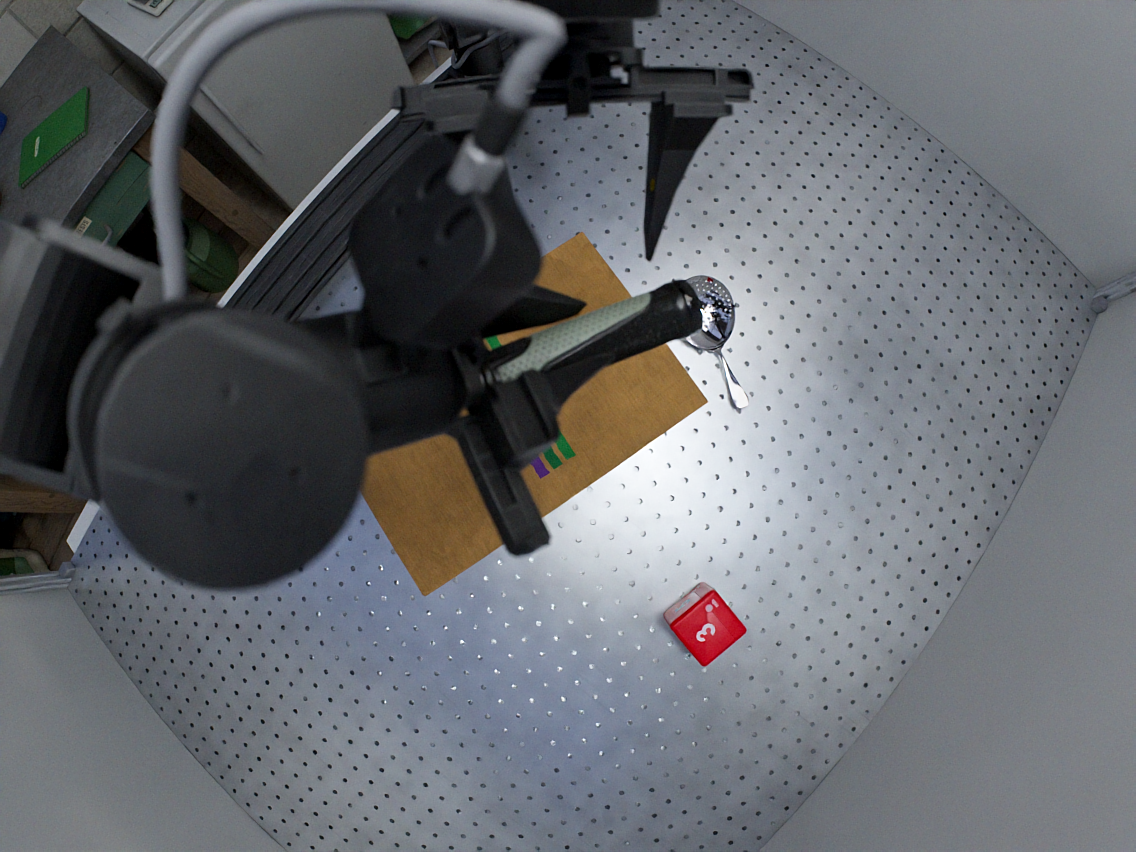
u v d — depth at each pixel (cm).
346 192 62.6
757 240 63.6
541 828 54.7
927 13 50.7
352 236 15.0
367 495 60.2
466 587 58.8
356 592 58.9
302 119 120.5
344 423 11.7
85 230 77.7
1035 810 29.4
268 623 58.5
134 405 8.6
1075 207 55.8
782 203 64.3
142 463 8.8
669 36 68.4
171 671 57.6
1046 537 48.7
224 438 9.9
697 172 65.0
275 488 10.8
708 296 61.7
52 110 75.3
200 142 150.2
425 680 57.4
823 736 55.4
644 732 56.2
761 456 60.6
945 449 59.6
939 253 63.1
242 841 50.4
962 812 35.2
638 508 59.6
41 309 10.5
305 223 62.1
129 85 113.7
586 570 58.8
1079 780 27.8
